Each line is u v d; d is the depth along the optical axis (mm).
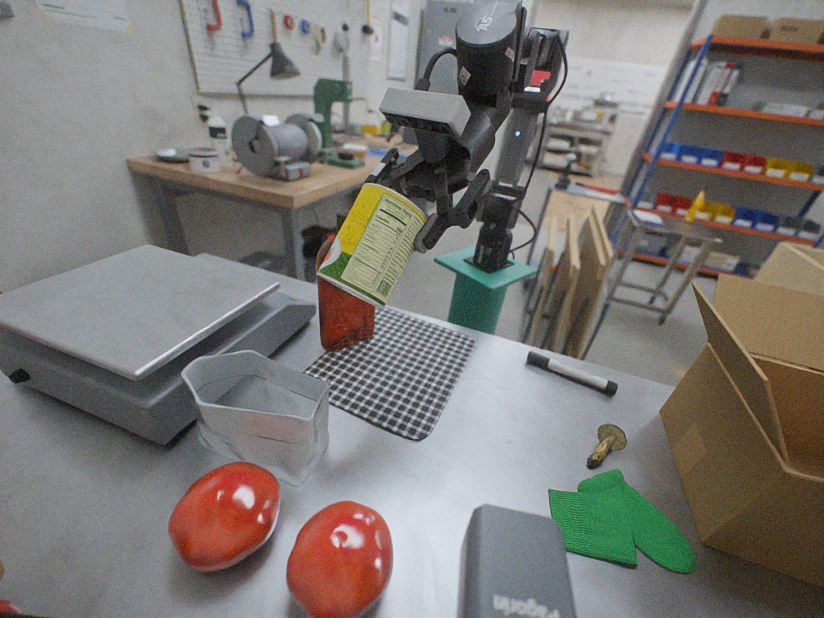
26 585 283
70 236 1279
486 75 356
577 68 7421
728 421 383
